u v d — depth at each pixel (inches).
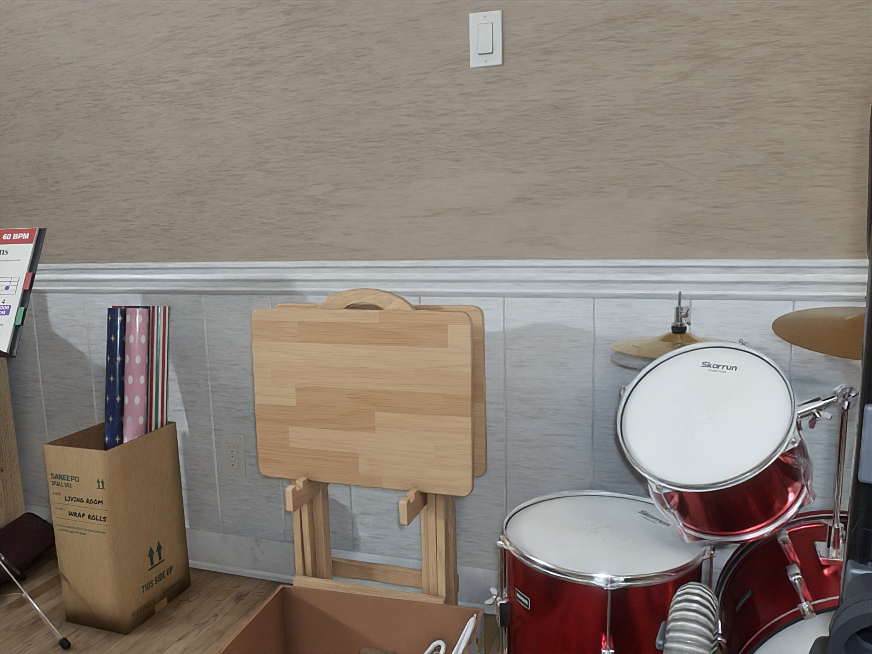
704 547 43.80
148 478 67.77
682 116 57.26
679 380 44.73
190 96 71.01
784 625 38.77
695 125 57.06
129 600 65.43
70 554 65.76
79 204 77.39
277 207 69.86
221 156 70.94
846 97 53.36
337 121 66.55
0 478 81.42
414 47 63.21
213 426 75.85
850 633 15.57
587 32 58.52
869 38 52.24
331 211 68.13
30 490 85.86
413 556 70.58
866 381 18.19
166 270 73.88
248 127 69.52
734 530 42.49
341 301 58.00
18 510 83.88
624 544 45.42
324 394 57.59
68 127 76.32
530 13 59.69
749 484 39.25
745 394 41.69
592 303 61.37
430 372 54.51
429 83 63.30
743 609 44.87
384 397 55.97
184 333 75.01
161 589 69.79
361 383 56.44
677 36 56.43
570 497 53.45
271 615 52.89
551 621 43.04
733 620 45.63
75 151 76.50
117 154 74.82
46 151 77.75
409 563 70.31
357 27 64.55
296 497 56.96
